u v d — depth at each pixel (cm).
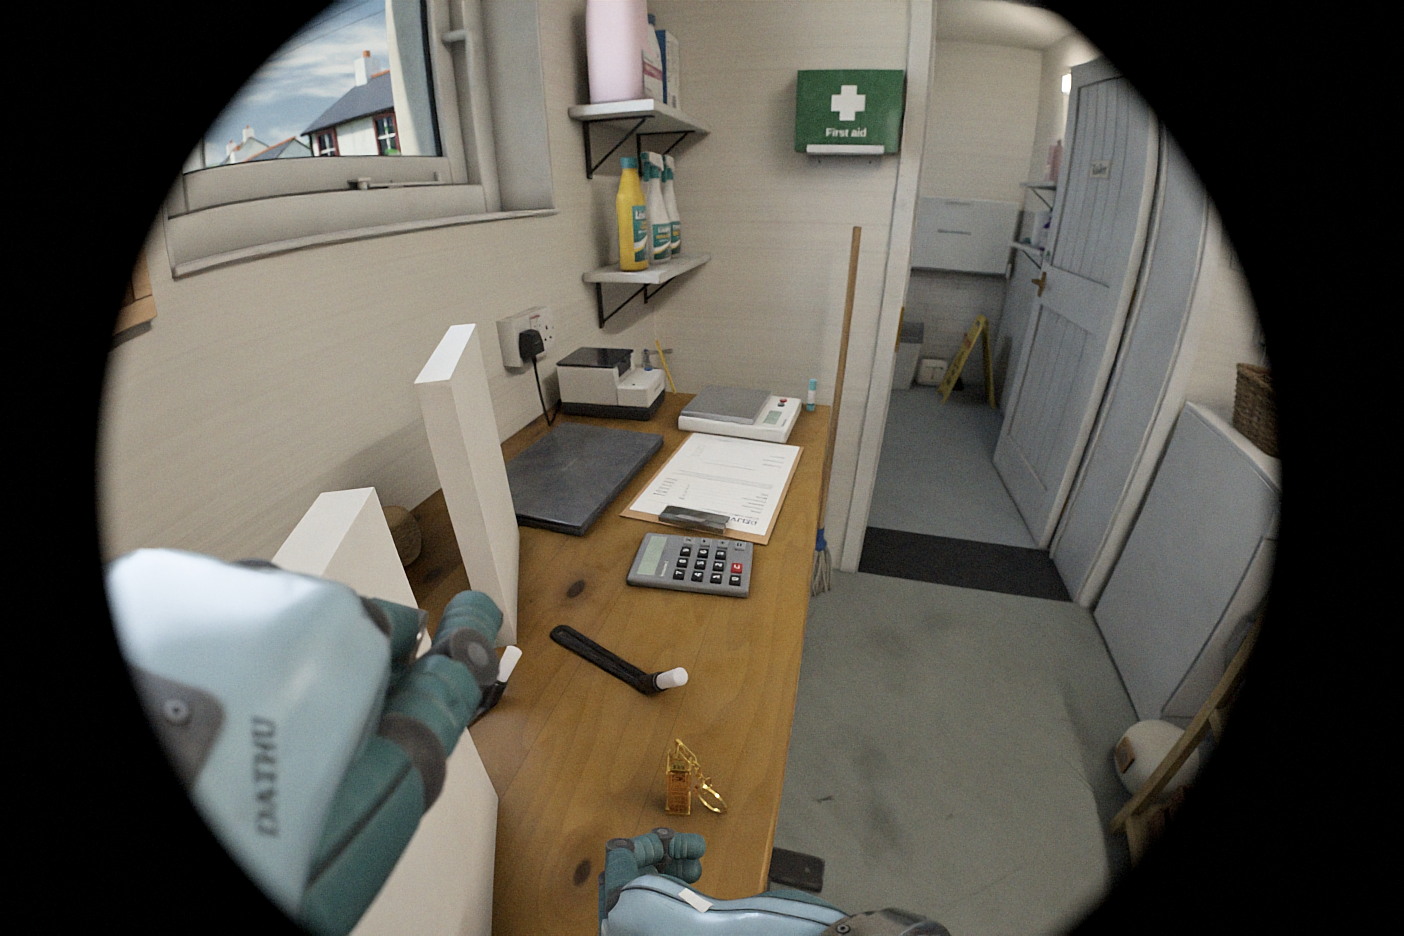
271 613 6.5
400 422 75.6
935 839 113.5
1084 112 180.1
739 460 91.2
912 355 369.5
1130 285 156.6
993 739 135.9
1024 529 224.1
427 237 75.1
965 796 122.3
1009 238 328.3
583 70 108.8
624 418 109.1
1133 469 153.2
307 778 5.2
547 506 75.6
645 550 67.4
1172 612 128.4
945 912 98.7
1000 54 284.0
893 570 202.4
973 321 369.7
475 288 87.7
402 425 76.1
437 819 26.8
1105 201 169.8
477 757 36.5
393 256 69.5
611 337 144.5
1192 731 88.1
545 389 114.5
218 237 55.4
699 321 172.2
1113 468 165.1
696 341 175.8
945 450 294.4
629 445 93.4
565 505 75.8
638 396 105.7
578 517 72.9
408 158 86.9
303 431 60.0
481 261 88.1
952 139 318.1
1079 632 168.6
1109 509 164.7
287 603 6.8
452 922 25.3
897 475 269.5
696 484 84.0
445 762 8.3
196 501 47.9
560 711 47.7
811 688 154.8
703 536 71.9
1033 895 98.5
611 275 121.2
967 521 230.9
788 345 167.8
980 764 129.7
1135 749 114.8
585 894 33.8
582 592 62.2
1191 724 89.2
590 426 101.3
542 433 103.7
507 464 87.6
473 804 33.5
